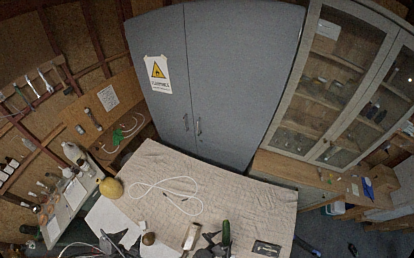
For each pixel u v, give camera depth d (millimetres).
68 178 706
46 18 277
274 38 322
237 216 589
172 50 522
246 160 867
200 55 490
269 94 476
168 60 572
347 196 535
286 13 246
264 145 899
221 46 426
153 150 934
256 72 440
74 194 616
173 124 962
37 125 494
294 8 222
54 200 513
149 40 522
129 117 1311
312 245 803
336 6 194
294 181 722
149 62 628
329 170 716
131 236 475
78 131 815
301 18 233
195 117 789
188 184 744
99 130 1036
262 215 576
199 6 336
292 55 330
